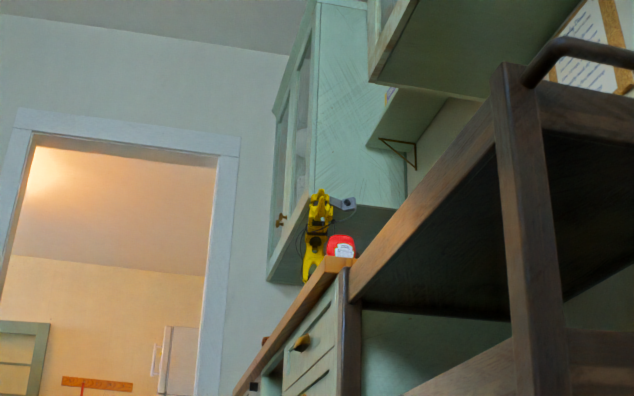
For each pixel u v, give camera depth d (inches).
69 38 141.15
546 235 27.55
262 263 129.39
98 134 132.32
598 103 31.84
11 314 258.58
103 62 140.44
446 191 36.82
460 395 31.62
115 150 135.45
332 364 56.98
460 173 35.25
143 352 263.94
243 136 140.13
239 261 128.56
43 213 231.44
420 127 94.45
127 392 256.18
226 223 130.47
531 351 25.34
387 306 55.38
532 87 30.64
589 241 43.04
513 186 28.55
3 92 132.59
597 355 26.13
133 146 133.85
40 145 134.46
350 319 53.53
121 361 260.61
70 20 142.00
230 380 118.83
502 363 28.12
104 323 265.32
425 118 92.39
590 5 56.18
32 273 267.16
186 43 146.88
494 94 31.50
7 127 129.66
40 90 134.57
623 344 26.59
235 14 139.54
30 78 135.21
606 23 53.66
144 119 136.88
